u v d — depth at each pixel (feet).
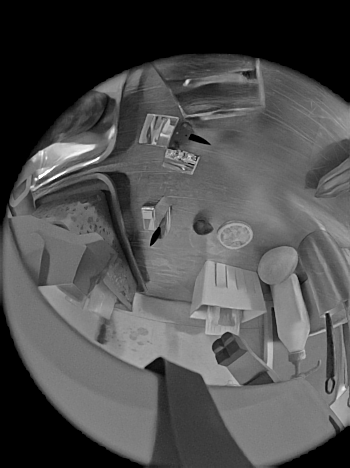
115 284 0.667
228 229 0.614
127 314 1.201
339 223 0.497
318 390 0.752
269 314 1.236
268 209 0.523
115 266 0.659
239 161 0.369
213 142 0.315
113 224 0.577
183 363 1.038
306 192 0.419
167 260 0.835
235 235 0.642
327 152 0.236
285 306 0.778
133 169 0.373
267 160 0.349
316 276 0.512
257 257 0.785
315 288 0.517
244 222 0.588
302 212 0.504
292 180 0.393
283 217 0.545
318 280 0.495
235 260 0.815
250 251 0.746
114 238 0.600
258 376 0.177
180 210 0.550
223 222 0.599
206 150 0.341
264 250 0.733
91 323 0.981
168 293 1.244
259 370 0.182
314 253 0.544
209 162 0.379
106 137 0.214
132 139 0.266
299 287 0.831
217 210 0.549
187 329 1.272
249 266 0.859
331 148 0.211
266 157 0.340
